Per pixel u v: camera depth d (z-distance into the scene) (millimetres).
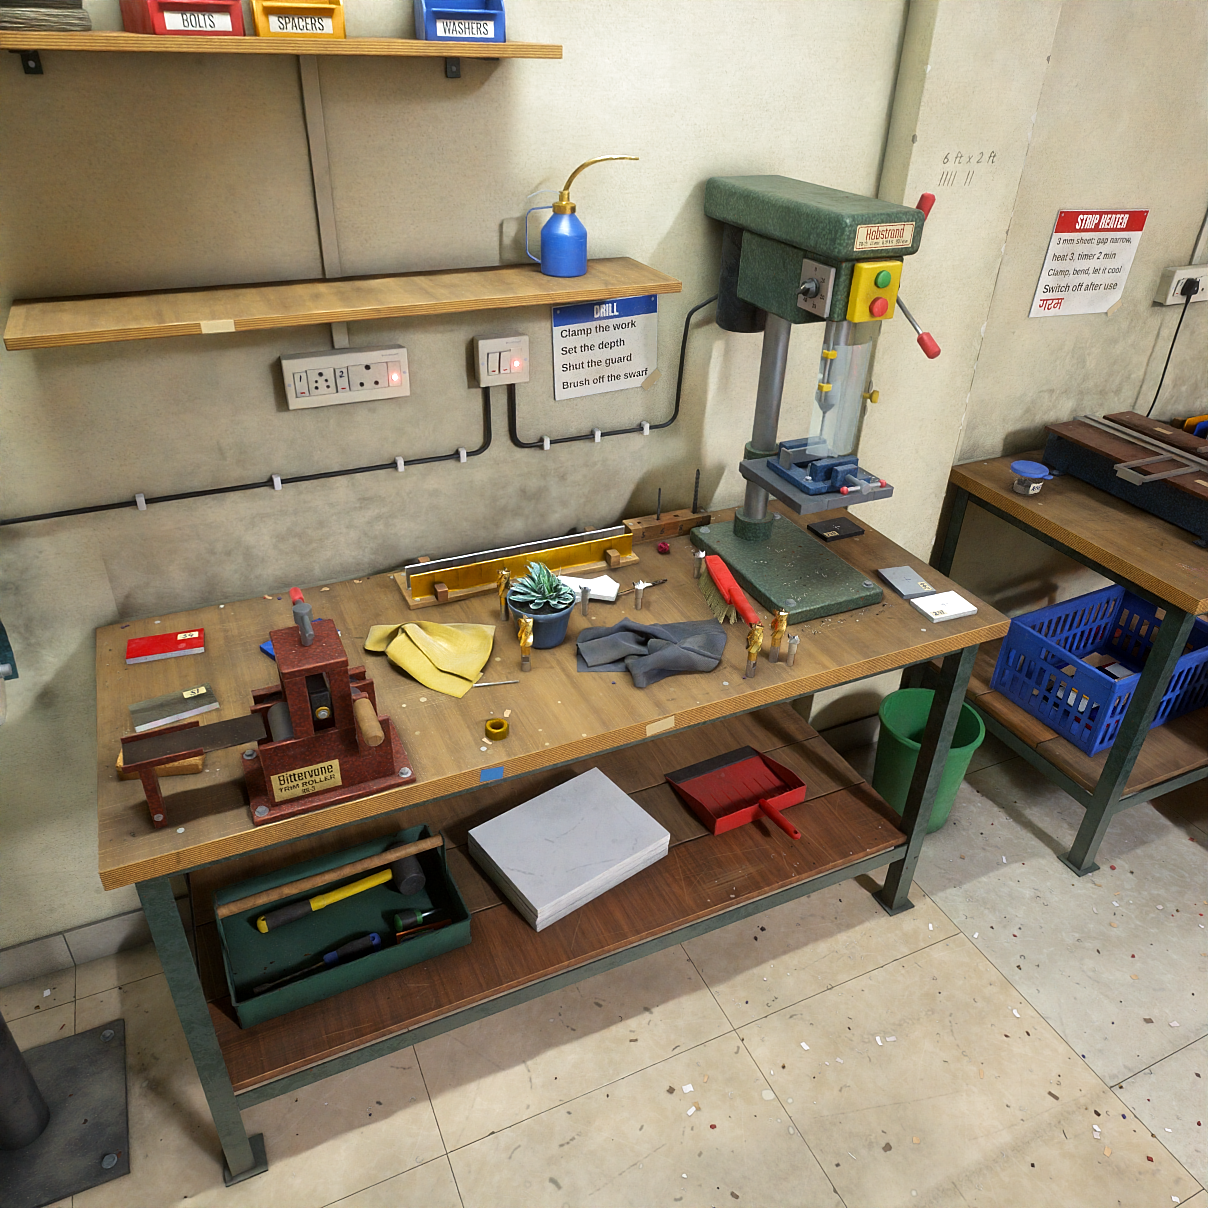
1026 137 1896
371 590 1778
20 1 1091
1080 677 2270
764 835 2044
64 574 1593
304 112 1413
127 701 1473
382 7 1390
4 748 1697
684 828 2056
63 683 1685
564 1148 1689
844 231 1407
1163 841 2379
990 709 2459
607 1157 1678
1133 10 1952
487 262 1639
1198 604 1837
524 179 1597
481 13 1269
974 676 2573
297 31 1202
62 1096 1735
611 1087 1789
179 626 1656
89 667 1691
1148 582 1926
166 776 1331
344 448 1693
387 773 1325
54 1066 1783
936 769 1951
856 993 1978
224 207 1429
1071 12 1892
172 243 1424
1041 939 2110
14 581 1565
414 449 1751
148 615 1690
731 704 1534
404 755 1368
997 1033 1908
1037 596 2829
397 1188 1624
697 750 2278
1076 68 1963
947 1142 1718
